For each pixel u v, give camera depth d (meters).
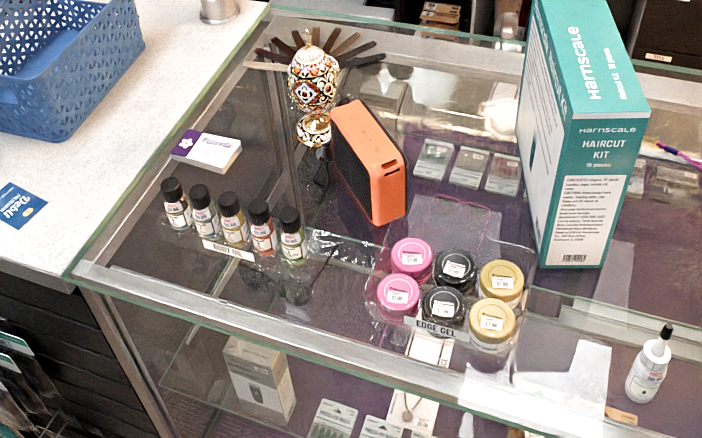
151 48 1.134
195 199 0.773
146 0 1.244
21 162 0.964
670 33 1.952
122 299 0.795
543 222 0.745
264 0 2.638
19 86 0.913
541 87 0.746
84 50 0.984
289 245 0.760
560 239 0.730
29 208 0.898
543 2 0.737
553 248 0.741
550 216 0.710
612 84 0.634
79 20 1.216
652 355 0.606
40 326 0.999
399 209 0.814
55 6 1.156
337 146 0.850
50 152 0.973
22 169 0.953
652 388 0.626
